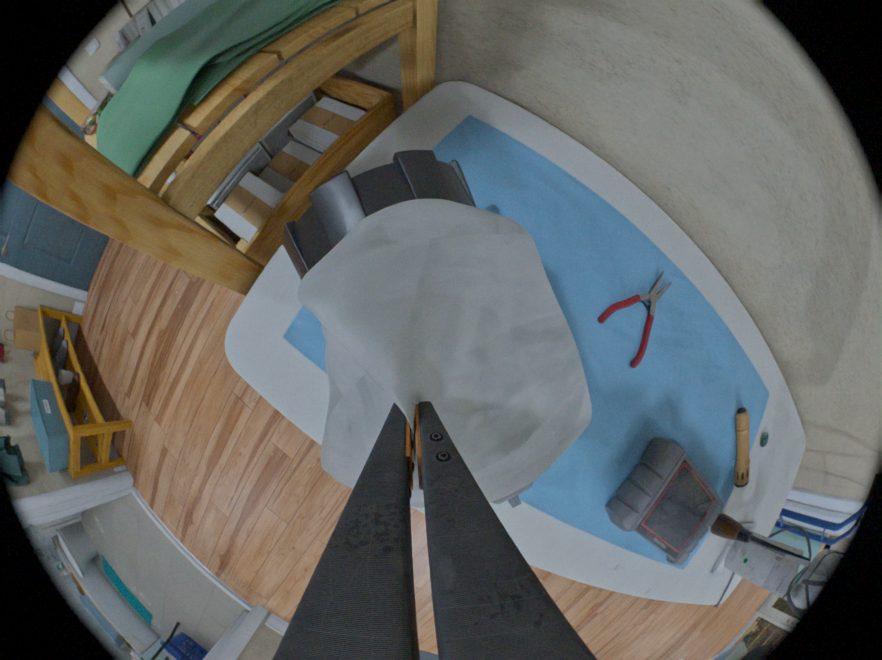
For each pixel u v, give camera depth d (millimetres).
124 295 1015
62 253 653
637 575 288
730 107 146
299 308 311
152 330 1009
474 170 334
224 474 966
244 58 163
